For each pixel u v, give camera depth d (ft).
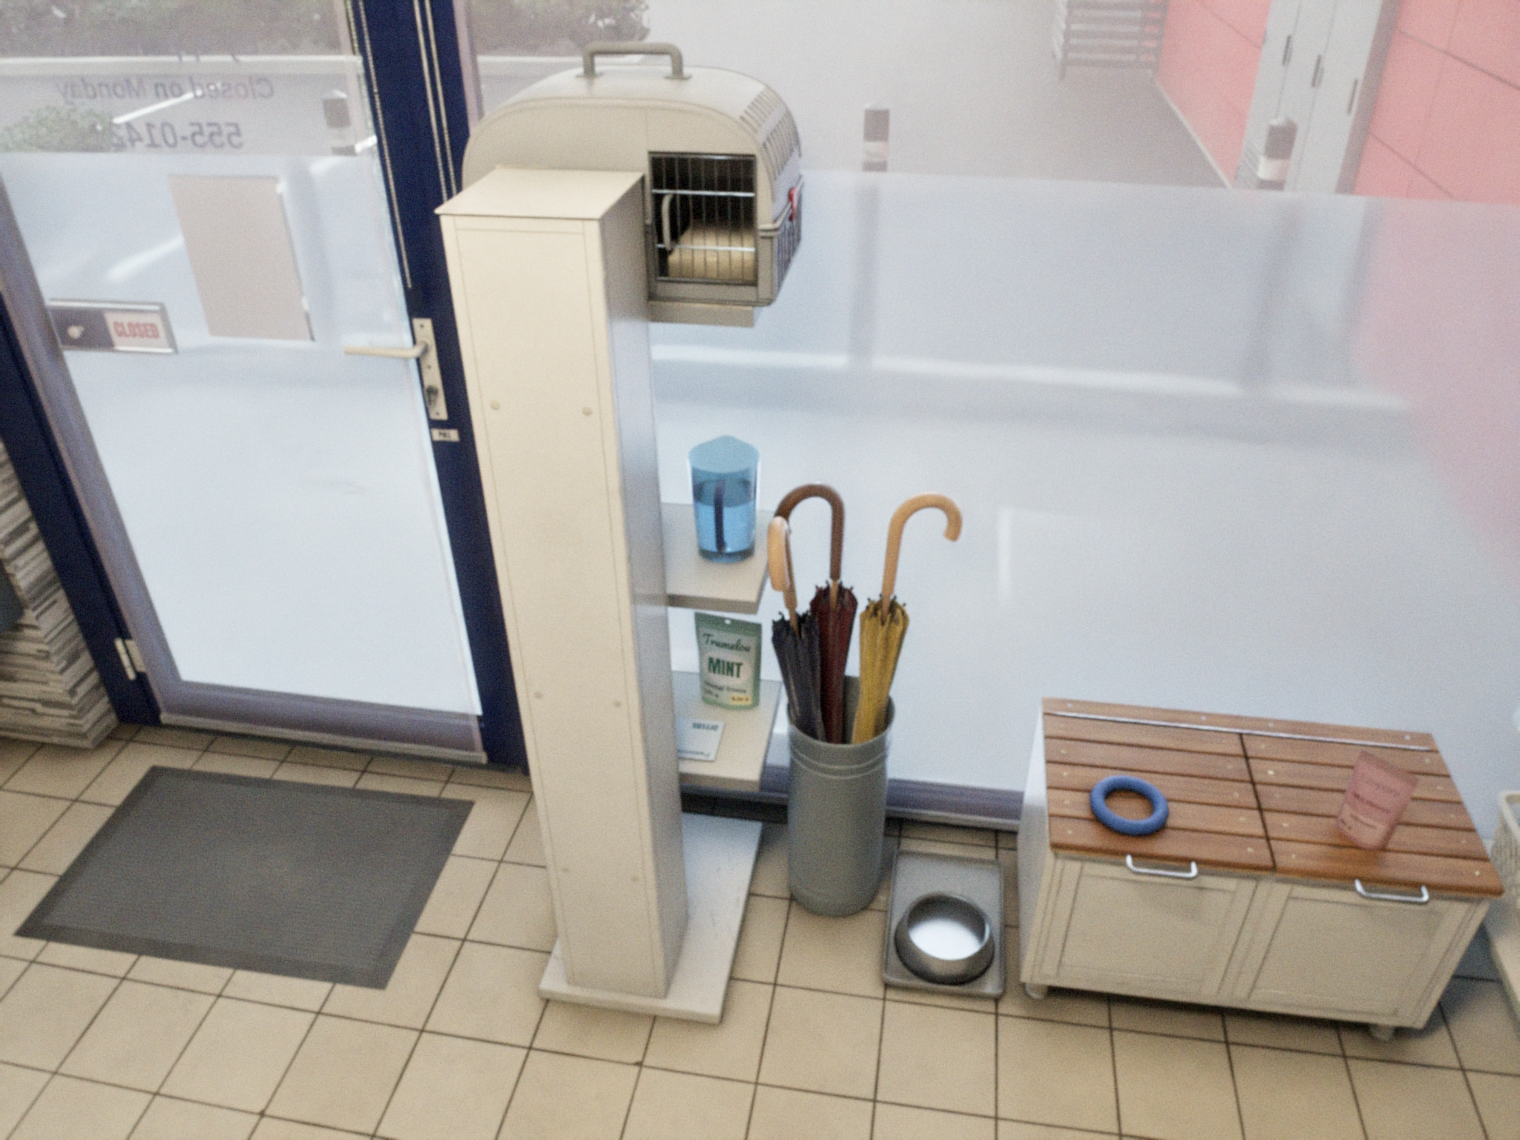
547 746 5.639
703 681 6.900
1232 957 6.187
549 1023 6.633
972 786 7.949
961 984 6.811
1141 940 6.228
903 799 7.906
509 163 4.691
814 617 6.576
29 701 8.436
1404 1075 6.269
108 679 8.627
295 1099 6.213
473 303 4.365
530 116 4.569
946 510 6.073
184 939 7.118
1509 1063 6.308
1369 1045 6.436
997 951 7.025
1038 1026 6.591
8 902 7.365
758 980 6.882
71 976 6.881
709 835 7.755
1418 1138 5.952
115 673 8.574
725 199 5.446
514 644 5.301
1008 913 7.294
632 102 4.478
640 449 4.984
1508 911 6.181
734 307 4.874
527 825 7.973
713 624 6.715
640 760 5.583
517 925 7.238
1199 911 6.030
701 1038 6.547
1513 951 5.954
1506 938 6.027
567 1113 6.155
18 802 8.149
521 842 7.838
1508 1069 6.277
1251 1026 6.562
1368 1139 5.957
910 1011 6.689
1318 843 5.831
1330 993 6.221
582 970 6.630
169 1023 6.612
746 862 7.550
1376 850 5.769
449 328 6.446
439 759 8.529
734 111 4.530
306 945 7.086
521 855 7.738
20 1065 6.358
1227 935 6.079
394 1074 6.349
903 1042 6.515
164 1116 6.114
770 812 8.069
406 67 5.664
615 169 4.633
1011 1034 6.549
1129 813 6.019
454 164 5.906
